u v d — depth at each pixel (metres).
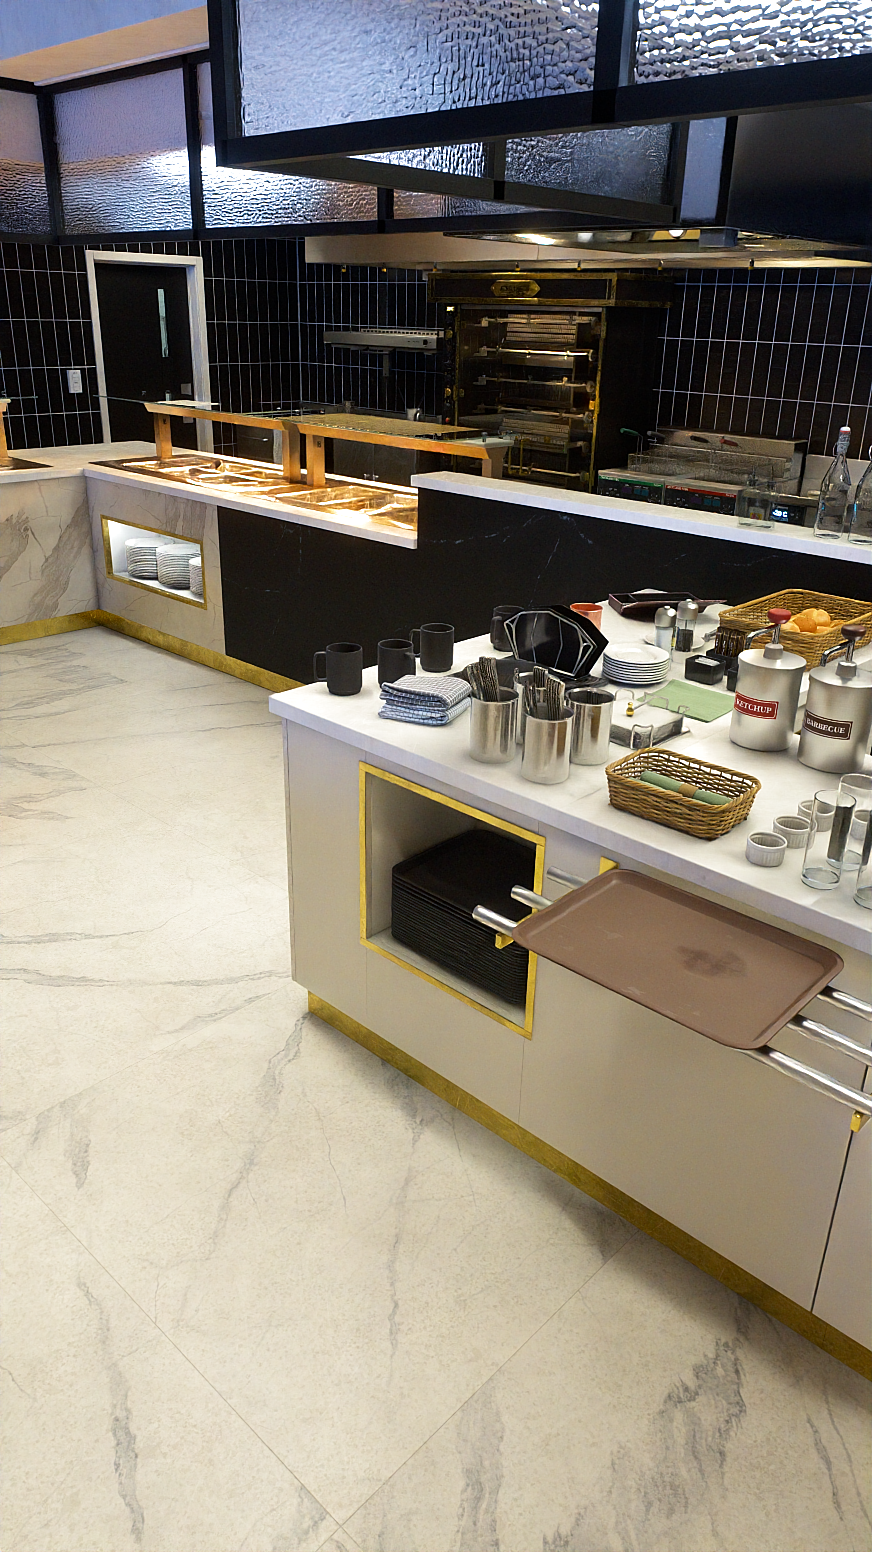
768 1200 1.931
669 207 3.176
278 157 2.020
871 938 1.623
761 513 5.771
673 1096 2.021
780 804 2.035
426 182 2.490
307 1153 2.408
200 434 8.499
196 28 4.057
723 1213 2.016
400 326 8.042
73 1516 1.678
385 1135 2.466
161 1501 1.702
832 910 1.675
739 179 3.280
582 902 1.802
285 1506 1.700
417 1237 2.198
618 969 1.623
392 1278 2.103
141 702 5.090
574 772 2.153
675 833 1.911
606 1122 2.167
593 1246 2.187
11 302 7.097
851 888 1.741
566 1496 1.724
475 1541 1.658
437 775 2.197
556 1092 2.247
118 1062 2.681
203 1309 2.029
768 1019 1.517
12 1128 2.459
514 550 3.975
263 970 3.066
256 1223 2.221
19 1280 2.079
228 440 8.625
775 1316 2.037
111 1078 2.625
